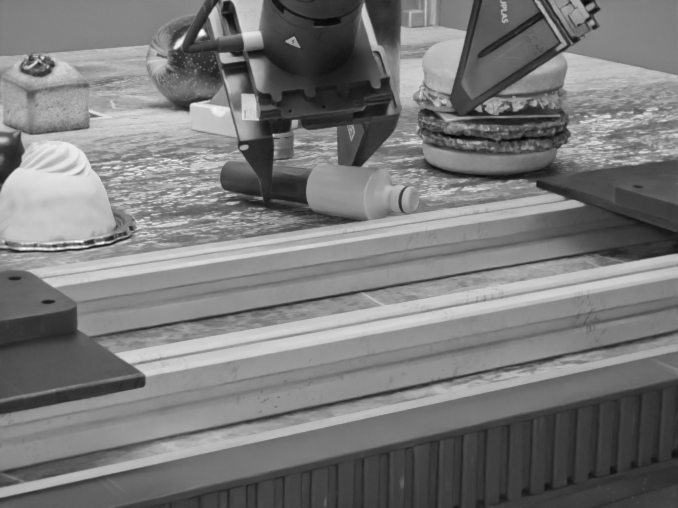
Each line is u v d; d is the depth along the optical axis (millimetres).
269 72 982
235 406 700
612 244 977
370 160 1208
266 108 976
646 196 910
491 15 991
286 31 953
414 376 747
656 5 1597
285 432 702
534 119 1158
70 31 1689
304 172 1051
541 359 787
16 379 648
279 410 713
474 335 761
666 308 826
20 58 1645
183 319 835
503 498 740
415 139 1282
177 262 831
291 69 980
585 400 746
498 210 949
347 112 986
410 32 1848
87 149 1235
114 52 1688
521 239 946
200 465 669
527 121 1153
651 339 819
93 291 805
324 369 727
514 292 791
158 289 824
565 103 1436
